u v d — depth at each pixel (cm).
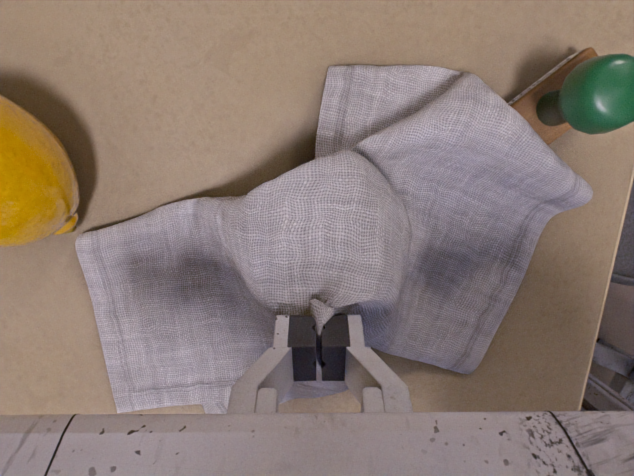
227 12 21.5
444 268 23.1
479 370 24.2
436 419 11.3
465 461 10.3
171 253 22.9
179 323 23.5
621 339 101.0
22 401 24.5
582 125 16.8
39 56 21.8
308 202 15.6
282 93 22.1
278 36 21.7
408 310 22.3
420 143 19.1
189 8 21.5
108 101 22.1
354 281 15.5
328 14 21.5
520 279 23.2
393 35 21.6
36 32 21.7
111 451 10.6
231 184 22.7
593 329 23.8
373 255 15.7
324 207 15.7
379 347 19.9
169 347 23.7
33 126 18.5
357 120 21.0
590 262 23.3
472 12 21.5
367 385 13.9
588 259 23.2
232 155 22.5
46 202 18.6
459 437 10.8
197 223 22.0
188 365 23.8
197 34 21.7
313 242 16.0
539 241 23.1
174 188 22.8
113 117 22.3
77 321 23.8
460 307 23.4
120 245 22.4
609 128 16.4
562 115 17.6
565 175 19.3
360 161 16.3
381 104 21.3
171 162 22.6
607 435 10.8
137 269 23.0
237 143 22.4
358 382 14.4
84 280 23.5
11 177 17.2
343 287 15.6
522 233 22.9
